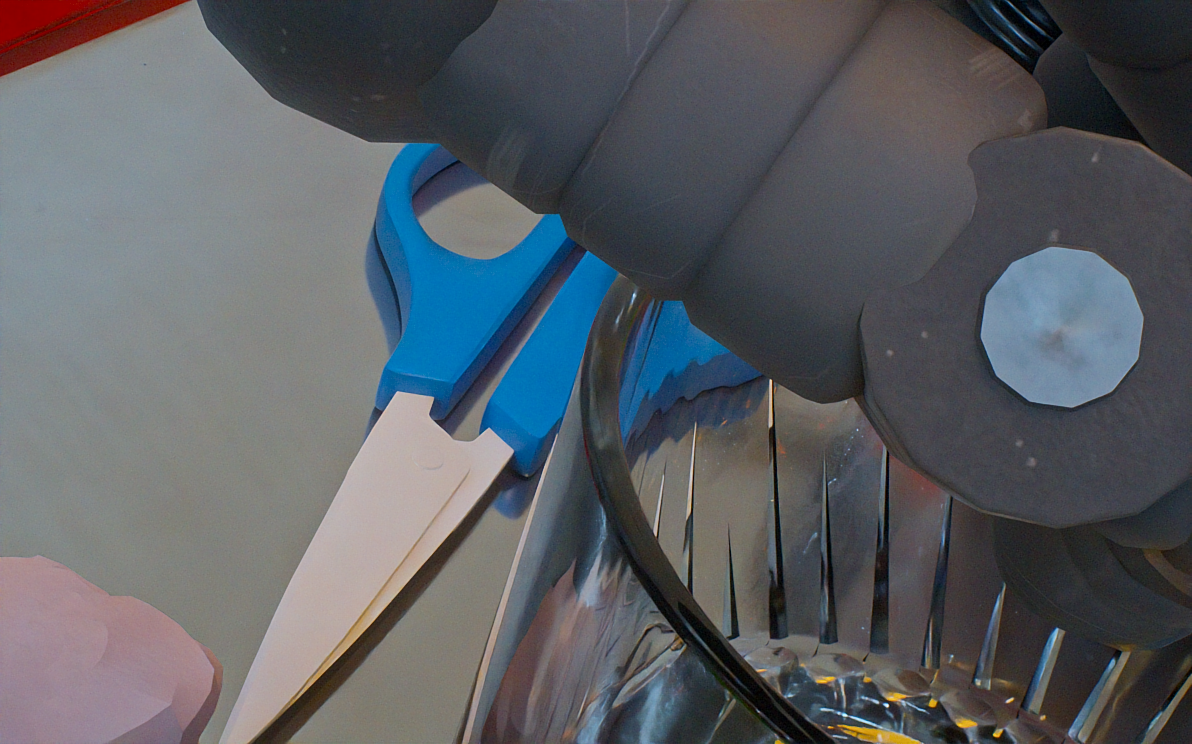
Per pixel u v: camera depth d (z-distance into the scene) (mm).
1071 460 117
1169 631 170
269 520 325
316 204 375
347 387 347
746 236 119
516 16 120
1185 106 128
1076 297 116
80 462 326
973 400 117
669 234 120
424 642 315
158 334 347
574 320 355
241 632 310
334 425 341
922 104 118
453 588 323
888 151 117
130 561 315
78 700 261
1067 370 116
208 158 378
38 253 354
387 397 342
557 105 120
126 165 373
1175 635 170
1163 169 117
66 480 323
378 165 385
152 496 324
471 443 338
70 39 946
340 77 123
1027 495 117
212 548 320
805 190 118
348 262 366
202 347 347
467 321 350
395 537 321
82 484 323
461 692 310
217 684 272
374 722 304
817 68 118
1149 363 117
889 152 117
